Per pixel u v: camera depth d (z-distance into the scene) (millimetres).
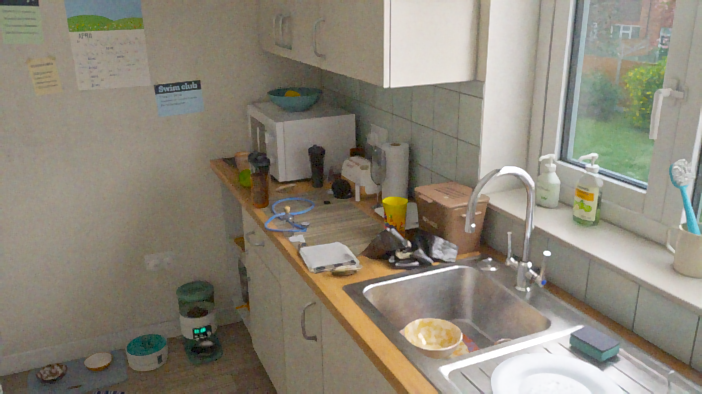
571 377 1276
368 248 1791
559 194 1870
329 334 1731
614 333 1436
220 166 2830
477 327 1787
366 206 2292
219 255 3110
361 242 1970
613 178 1703
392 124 2410
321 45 2143
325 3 2054
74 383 2766
